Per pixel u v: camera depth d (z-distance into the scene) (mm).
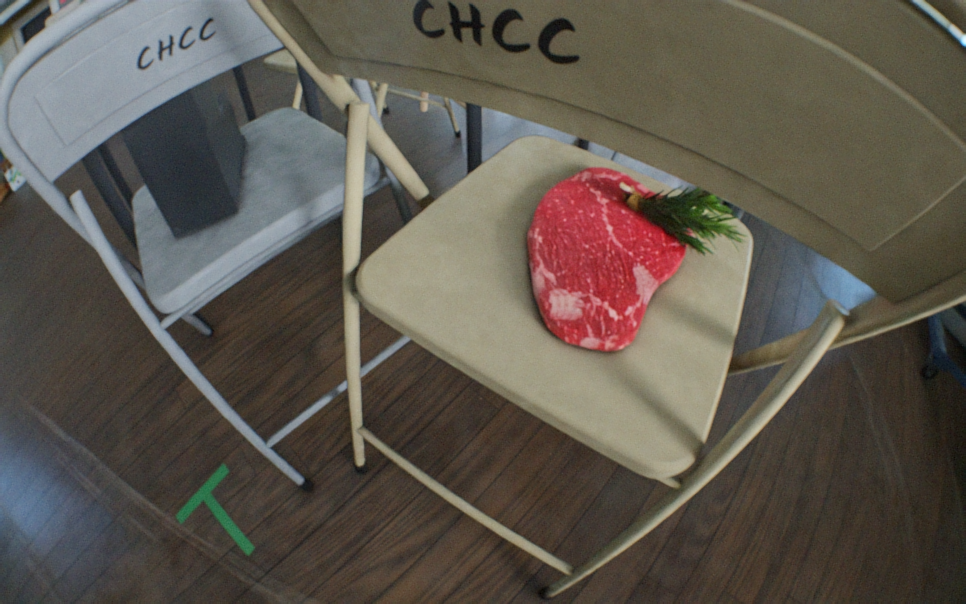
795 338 251
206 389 453
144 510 553
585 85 153
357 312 448
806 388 758
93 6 134
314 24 200
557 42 136
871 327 153
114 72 207
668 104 135
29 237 1170
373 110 495
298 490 636
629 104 149
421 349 836
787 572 500
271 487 633
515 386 320
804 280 983
